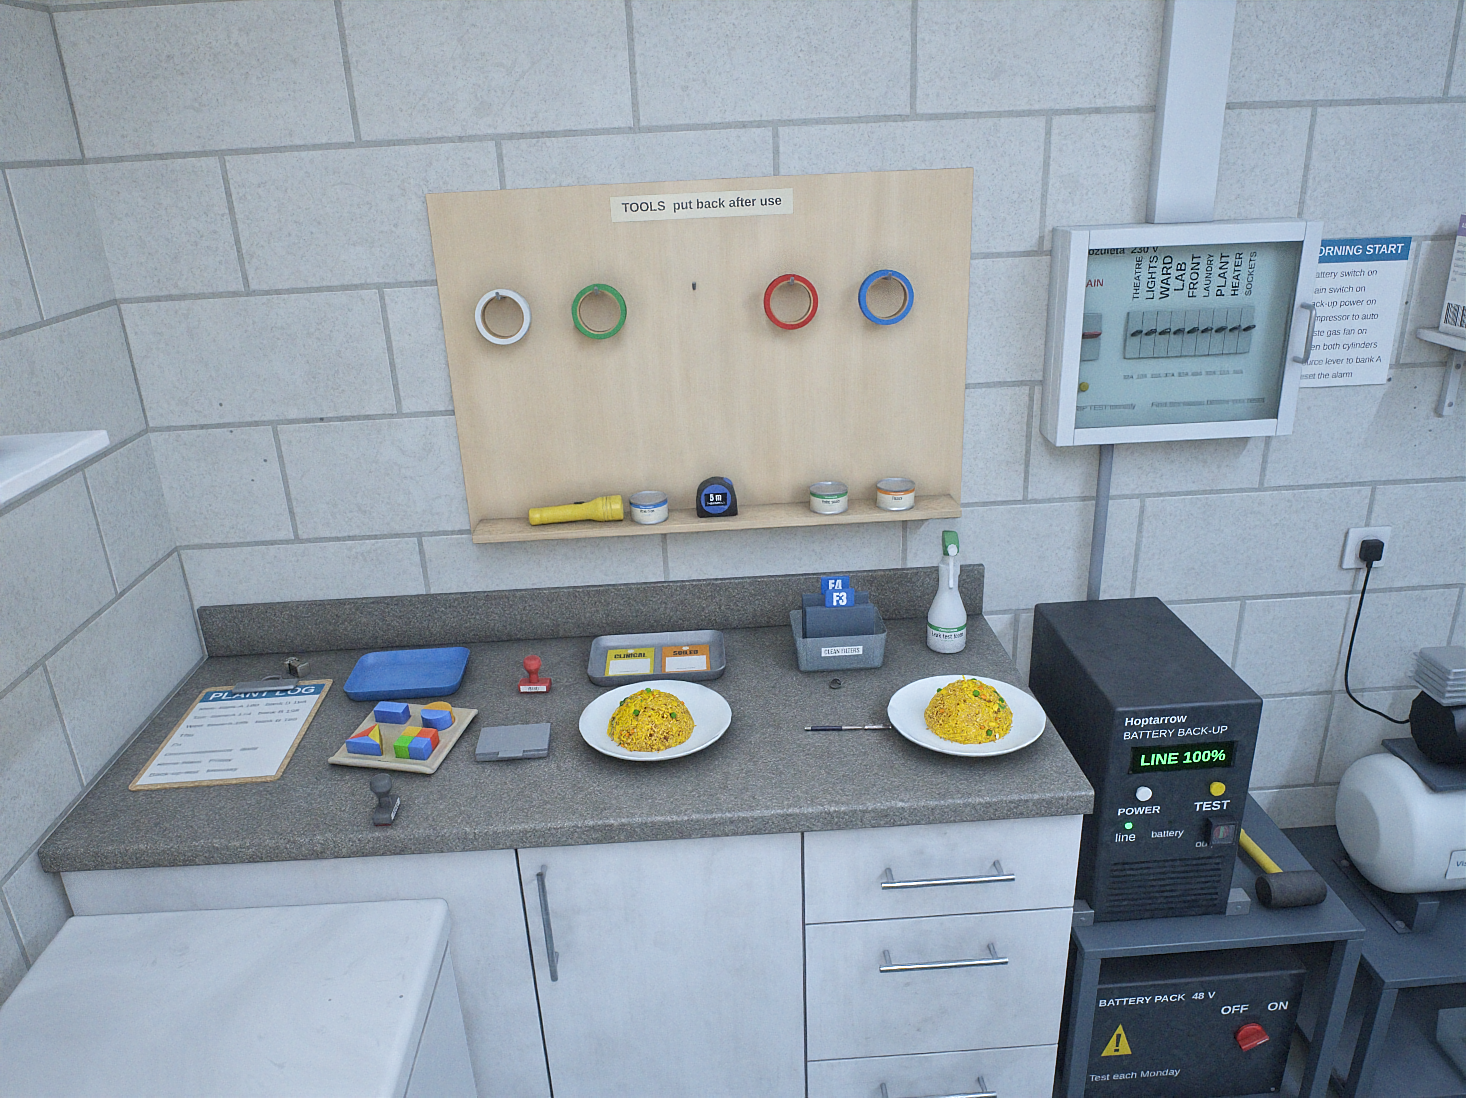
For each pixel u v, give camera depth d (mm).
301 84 1649
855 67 1670
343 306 1778
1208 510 1975
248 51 1628
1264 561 2018
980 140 1718
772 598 1983
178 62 1629
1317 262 1712
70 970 1304
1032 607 2036
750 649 1920
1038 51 1671
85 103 1645
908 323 1810
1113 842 1706
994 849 1527
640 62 1656
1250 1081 1922
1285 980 1833
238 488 1888
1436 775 1868
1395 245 1798
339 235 1735
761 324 1801
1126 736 1632
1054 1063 1691
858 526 1960
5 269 1466
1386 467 1956
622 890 1529
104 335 1716
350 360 1812
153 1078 1143
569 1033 1627
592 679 1807
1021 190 1749
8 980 1388
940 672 1807
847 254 1764
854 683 1785
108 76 1632
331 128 1674
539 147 1697
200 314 1773
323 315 1782
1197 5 1615
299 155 1687
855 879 1538
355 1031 1197
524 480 1888
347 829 1460
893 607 1999
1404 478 1965
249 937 1350
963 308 1804
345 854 1459
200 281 1753
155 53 1623
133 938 1355
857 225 1747
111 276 1744
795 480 1907
